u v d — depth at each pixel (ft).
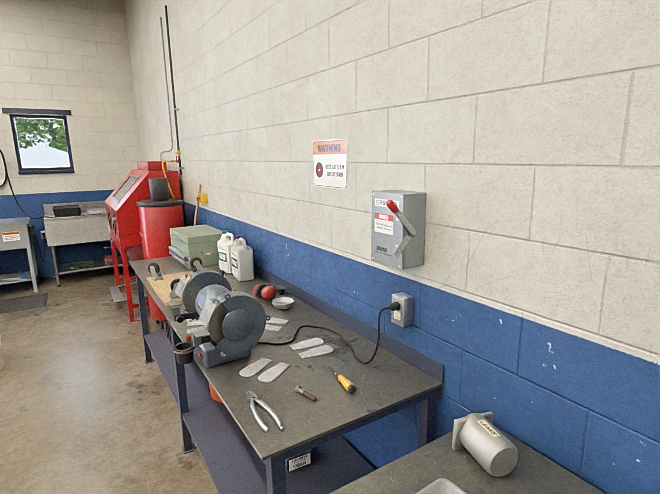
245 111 8.991
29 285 18.660
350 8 5.542
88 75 19.355
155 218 12.635
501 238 4.043
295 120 7.186
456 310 4.645
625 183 3.093
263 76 8.027
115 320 14.493
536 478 3.567
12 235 16.922
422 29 4.546
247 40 8.439
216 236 10.263
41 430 8.684
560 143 3.455
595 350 3.428
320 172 6.695
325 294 7.072
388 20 4.970
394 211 4.503
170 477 7.357
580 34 3.222
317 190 6.860
